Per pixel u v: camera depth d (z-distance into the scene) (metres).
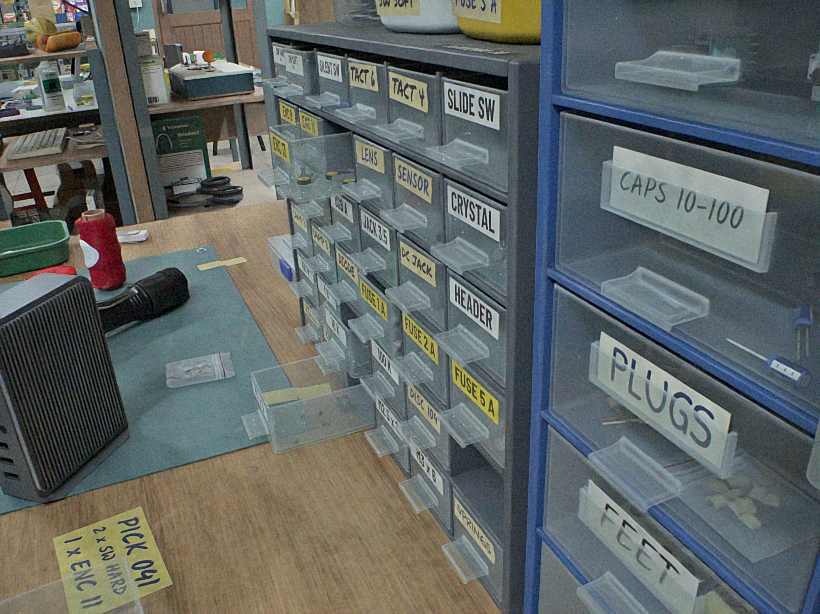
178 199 2.293
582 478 0.288
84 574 0.376
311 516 0.412
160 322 0.661
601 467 0.233
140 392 0.546
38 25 2.102
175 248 0.856
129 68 1.857
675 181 0.174
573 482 0.286
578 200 0.234
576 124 0.222
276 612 0.348
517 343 0.271
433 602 0.350
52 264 0.817
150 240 0.889
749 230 0.156
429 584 0.361
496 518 0.339
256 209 0.988
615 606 0.248
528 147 0.241
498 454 0.318
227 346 0.610
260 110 2.640
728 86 0.216
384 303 0.394
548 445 0.272
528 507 0.287
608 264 0.239
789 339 0.185
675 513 0.209
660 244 0.253
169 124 2.345
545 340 0.251
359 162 0.394
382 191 0.419
